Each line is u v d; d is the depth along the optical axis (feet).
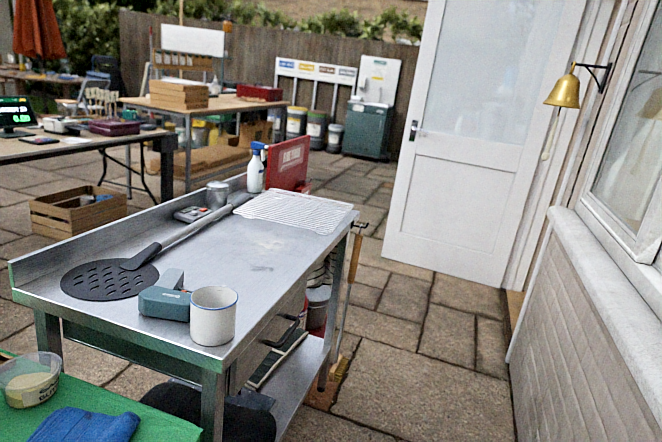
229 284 3.355
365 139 22.094
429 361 7.335
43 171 14.266
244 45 24.323
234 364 2.790
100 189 10.986
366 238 12.300
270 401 4.872
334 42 22.726
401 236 10.801
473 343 8.016
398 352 7.460
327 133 24.050
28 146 7.615
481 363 7.470
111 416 2.441
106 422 2.402
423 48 9.416
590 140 5.912
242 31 24.142
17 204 11.419
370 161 22.749
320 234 4.576
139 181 14.572
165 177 11.390
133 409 2.561
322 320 7.725
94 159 16.385
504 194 9.684
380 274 10.230
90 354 6.464
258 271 3.617
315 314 7.525
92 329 3.104
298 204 5.142
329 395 6.288
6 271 8.316
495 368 7.387
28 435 2.318
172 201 4.382
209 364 2.579
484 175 9.727
